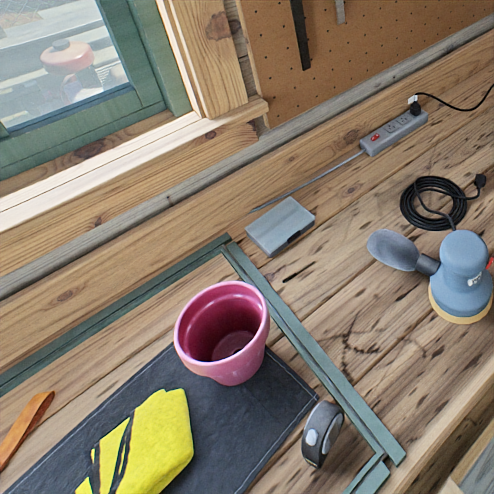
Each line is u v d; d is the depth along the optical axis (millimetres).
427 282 993
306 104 1132
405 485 748
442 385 841
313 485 738
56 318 910
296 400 821
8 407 846
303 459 761
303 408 811
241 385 839
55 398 845
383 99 1294
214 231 1082
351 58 1168
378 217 1120
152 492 731
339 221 1113
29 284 891
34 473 779
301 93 1106
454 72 1479
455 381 846
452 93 1489
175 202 1027
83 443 793
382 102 1297
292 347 894
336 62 1139
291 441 781
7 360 890
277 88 1052
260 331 783
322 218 1120
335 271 1014
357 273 1011
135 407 820
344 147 1268
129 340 907
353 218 1119
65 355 893
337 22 1060
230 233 1090
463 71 1513
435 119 1392
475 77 1555
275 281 997
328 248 1057
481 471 1499
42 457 790
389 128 1311
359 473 738
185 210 1002
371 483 729
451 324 925
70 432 805
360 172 1231
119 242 931
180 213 997
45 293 873
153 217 976
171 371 859
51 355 884
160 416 783
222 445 774
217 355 867
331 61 1127
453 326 922
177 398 810
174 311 949
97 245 945
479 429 1388
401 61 1343
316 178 1206
